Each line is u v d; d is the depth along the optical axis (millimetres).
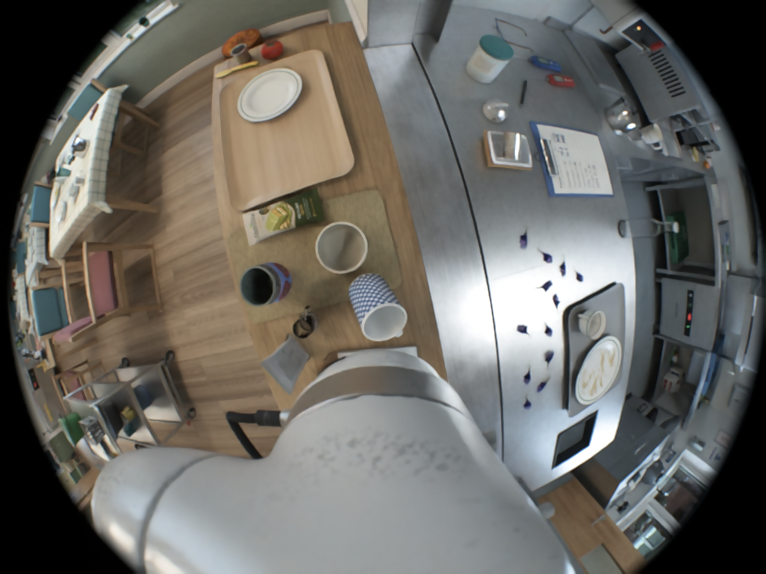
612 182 577
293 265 550
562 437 927
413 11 351
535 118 538
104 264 897
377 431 51
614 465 1059
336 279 560
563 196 569
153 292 1391
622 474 930
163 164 1267
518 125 539
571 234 588
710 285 867
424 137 532
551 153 550
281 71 461
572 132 544
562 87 524
